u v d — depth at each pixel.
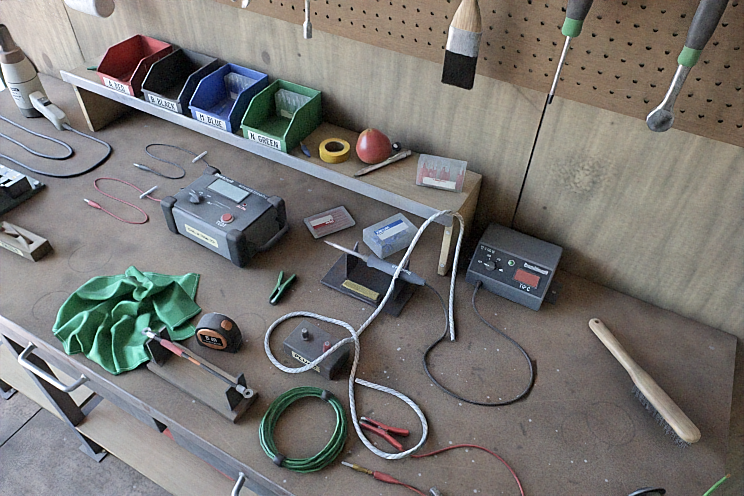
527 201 1.050
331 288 1.057
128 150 1.352
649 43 0.758
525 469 0.818
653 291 1.037
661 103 0.747
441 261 1.061
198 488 1.464
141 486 1.651
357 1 0.939
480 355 0.958
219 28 1.162
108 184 1.257
